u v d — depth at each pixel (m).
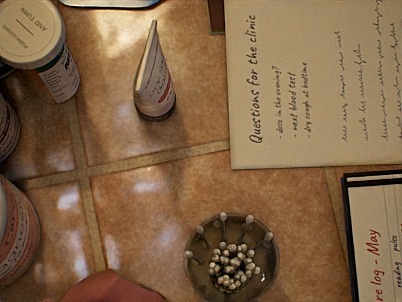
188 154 0.716
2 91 0.725
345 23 0.731
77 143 0.717
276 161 0.712
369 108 0.722
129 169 0.712
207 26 0.738
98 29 0.737
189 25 0.739
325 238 0.700
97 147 0.715
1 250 0.581
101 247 0.699
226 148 0.717
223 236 0.677
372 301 0.669
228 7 0.733
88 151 0.714
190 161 0.713
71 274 0.692
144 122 0.720
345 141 0.716
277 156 0.713
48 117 0.720
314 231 0.701
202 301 0.688
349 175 0.693
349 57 0.728
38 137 0.717
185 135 0.718
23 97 0.724
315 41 0.729
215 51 0.734
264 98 0.722
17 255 0.630
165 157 0.715
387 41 0.730
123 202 0.705
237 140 0.715
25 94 0.725
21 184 0.709
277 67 0.726
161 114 0.699
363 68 0.727
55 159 0.713
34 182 0.710
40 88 0.704
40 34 0.594
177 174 0.710
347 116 0.720
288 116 0.720
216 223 0.702
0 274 0.625
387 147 0.715
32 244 0.665
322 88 0.724
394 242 0.679
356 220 0.683
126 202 0.705
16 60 0.591
